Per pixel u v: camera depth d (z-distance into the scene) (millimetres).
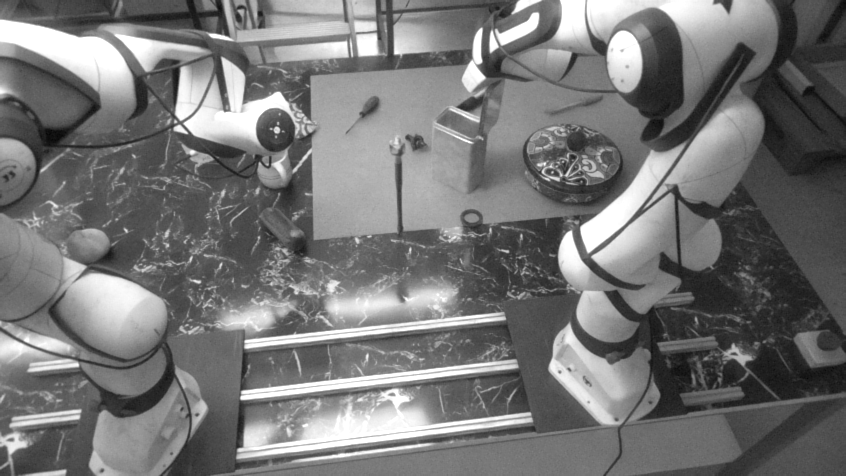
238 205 1450
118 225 1406
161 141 1602
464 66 1837
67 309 771
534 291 1289
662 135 675
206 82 863
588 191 1391
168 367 985
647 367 1060
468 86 1195
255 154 945
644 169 755
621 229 700
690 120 642
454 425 1072
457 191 1484
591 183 1389
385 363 1174
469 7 3270
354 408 1113
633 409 1049
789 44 651
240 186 1493
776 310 1260
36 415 1079
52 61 597
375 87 1764
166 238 1380
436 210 1442
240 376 1125
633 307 947
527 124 1656
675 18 620
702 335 1220
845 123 2845
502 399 1126
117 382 902
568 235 879
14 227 654
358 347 1197
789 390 1141
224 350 1161
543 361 1149
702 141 651
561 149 1442
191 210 1438
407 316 1245
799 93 2795
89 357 826
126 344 771
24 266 657
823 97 2758
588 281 851
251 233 1392
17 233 654
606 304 963
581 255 838
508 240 1382
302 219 1421
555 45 849
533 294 1284
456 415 1105
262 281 1302
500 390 1138
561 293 1286
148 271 1318
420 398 1126
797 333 1224
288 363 1173
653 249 796
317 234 1390
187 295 1277
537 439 1622
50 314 764
